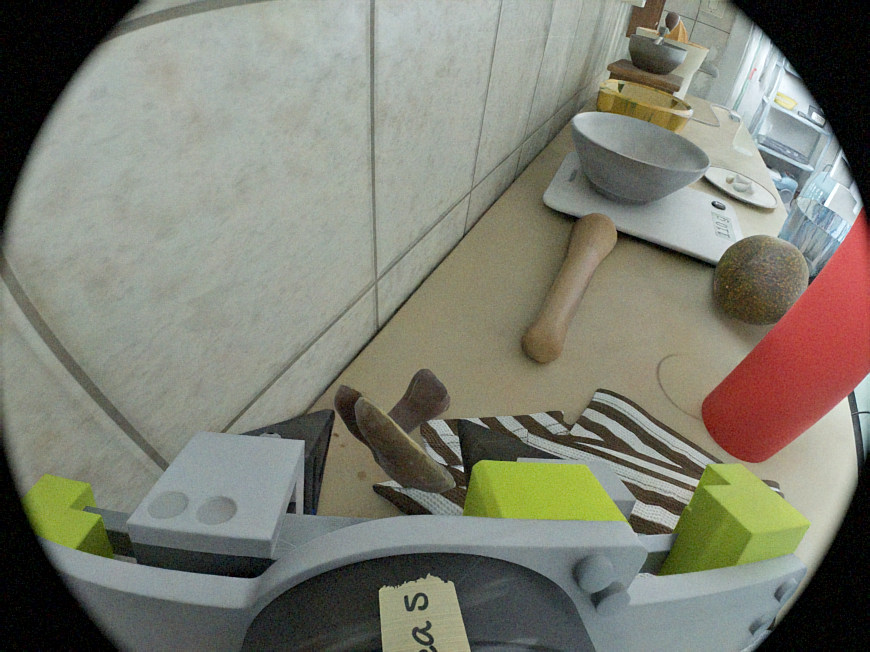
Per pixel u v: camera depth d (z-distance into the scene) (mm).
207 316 134
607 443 209
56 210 76
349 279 214
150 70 82
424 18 172
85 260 88
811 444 235
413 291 311
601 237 316
